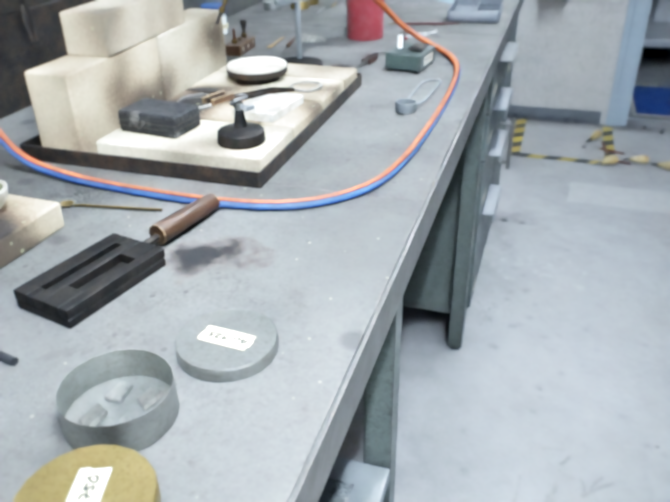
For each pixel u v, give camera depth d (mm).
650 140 3377
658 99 3930
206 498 414
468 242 1768
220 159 818
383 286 618
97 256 642
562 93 3575
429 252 1865
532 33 3478
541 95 3614
